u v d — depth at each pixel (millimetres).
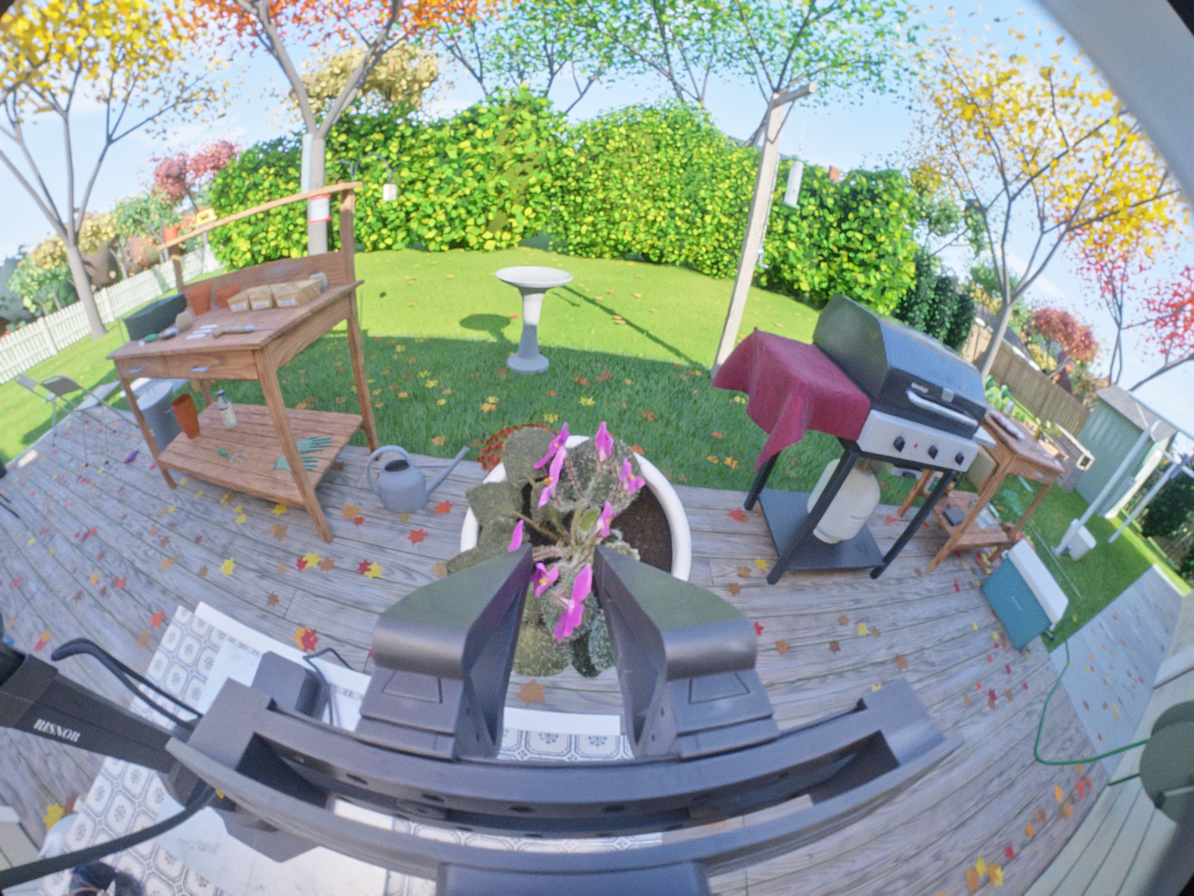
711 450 2192
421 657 62
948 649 1138
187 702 251
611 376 2690
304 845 178
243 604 991
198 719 162
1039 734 570
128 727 78
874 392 950
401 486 1468
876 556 1483
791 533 1568
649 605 82
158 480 1271
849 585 1488
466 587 89
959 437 988
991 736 693
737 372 1387
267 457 1325
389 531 1458
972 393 915
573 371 2766
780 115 1653
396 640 62
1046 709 651
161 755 97
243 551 1171
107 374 2051
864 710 51
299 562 1222
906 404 943
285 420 996
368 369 2505
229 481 1164
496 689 90
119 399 1766
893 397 934
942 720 850
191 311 1095
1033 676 849
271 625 978
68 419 1318
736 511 1817
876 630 1274
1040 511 2200
